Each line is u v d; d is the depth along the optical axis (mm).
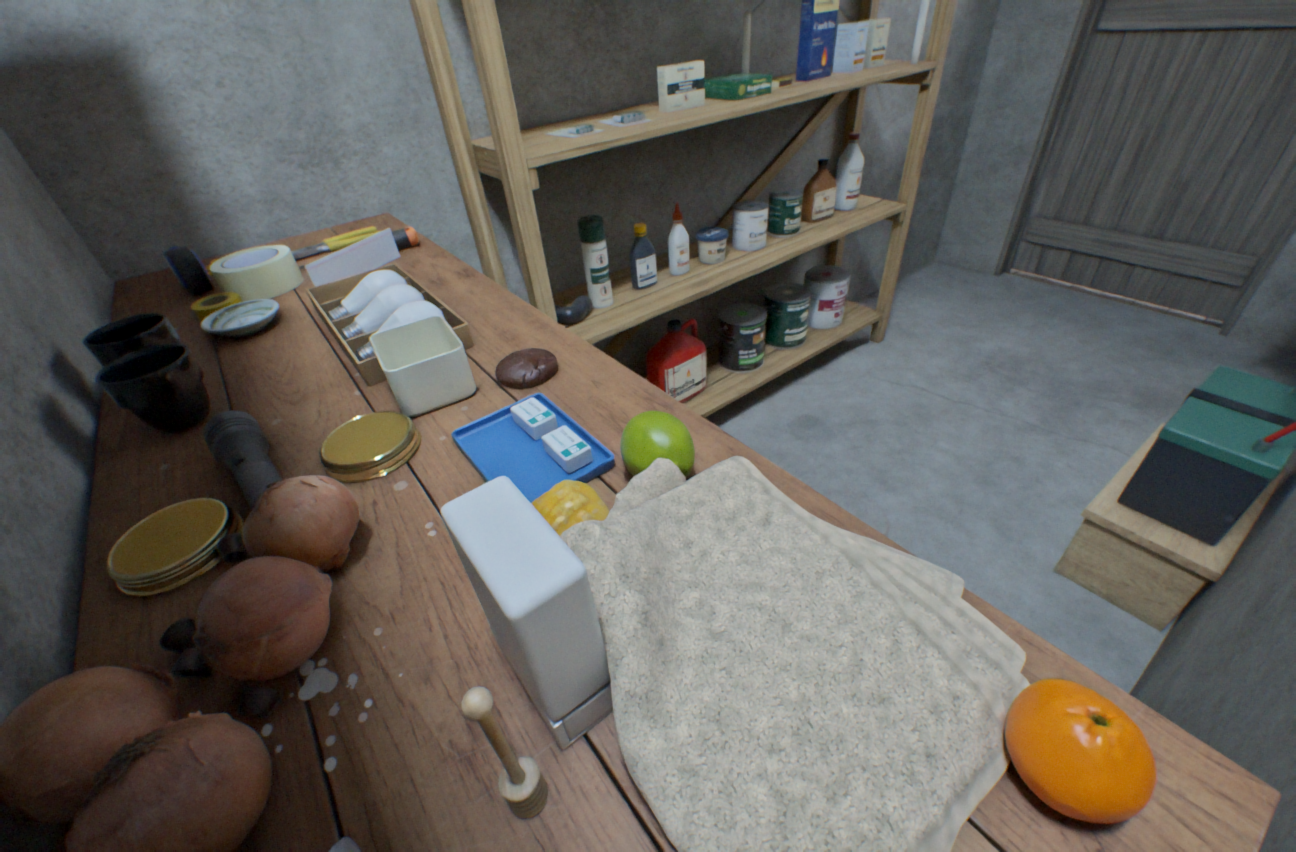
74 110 885
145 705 288
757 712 281
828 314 2093
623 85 1422
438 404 575
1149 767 242
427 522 451
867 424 1873
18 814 261
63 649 382
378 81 1107
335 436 526
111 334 644
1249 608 698
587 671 281
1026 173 2404
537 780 271
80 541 471
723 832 247
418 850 273
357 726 324
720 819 250
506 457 504
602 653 282
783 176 1927
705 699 288
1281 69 1806
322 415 590
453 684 340
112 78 893
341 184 1149
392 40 1091
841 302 2079
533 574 240
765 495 401
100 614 404
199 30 928
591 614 260
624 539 312
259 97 1011
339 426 537
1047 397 1909
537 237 1142
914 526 1514
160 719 293
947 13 1601
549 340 681
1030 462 1670
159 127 951
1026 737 260
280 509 377
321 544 386
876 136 2136
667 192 1659
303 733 324
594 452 500
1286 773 333
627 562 303
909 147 1844
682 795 257
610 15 1323
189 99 957
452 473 497
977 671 292
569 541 302
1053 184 2424
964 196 2643
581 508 359
